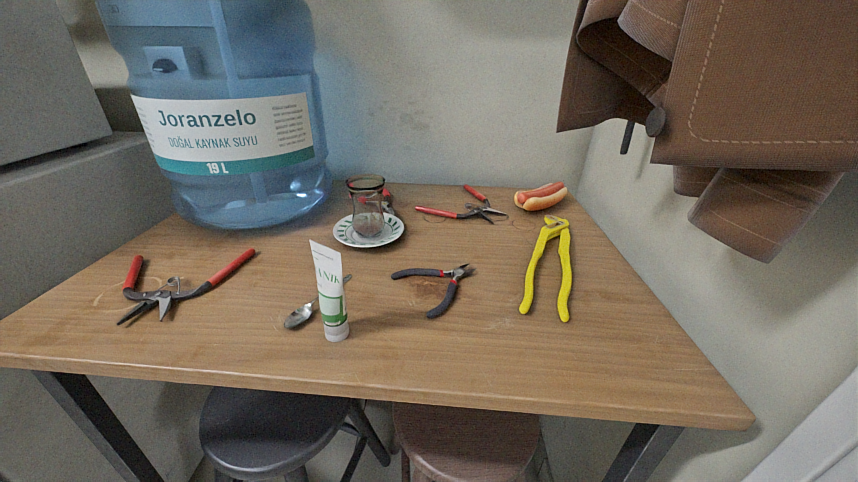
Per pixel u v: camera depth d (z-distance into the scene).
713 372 0.315
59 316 0.368
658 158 0.210
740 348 0.323
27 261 0.476
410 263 0.465
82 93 0.573
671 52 0.190
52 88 0.529
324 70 0.650
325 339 0.344
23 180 0.468
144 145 0.654
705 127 0.191
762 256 0.216
